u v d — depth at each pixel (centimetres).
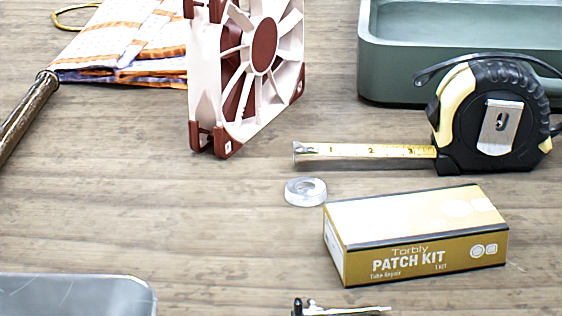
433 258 52.2
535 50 69.0
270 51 69.0
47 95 72.7
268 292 51.8
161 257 55.0
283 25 71.1
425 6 89.7
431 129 68.9
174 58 77.6
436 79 70.7
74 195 61.3
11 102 74.0
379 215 54.0
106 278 46.2
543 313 49.2
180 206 60.1
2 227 57.8
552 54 68.9
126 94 75.1
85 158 65.8
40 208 59.9
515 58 61.6
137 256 55.1
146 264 54.3
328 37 85.1
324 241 56.0
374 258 51.5
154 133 69.1
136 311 45.6
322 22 88.4
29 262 54.5
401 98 71.5
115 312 46.2
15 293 46.3
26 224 58.2
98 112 72.3
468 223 53.0
